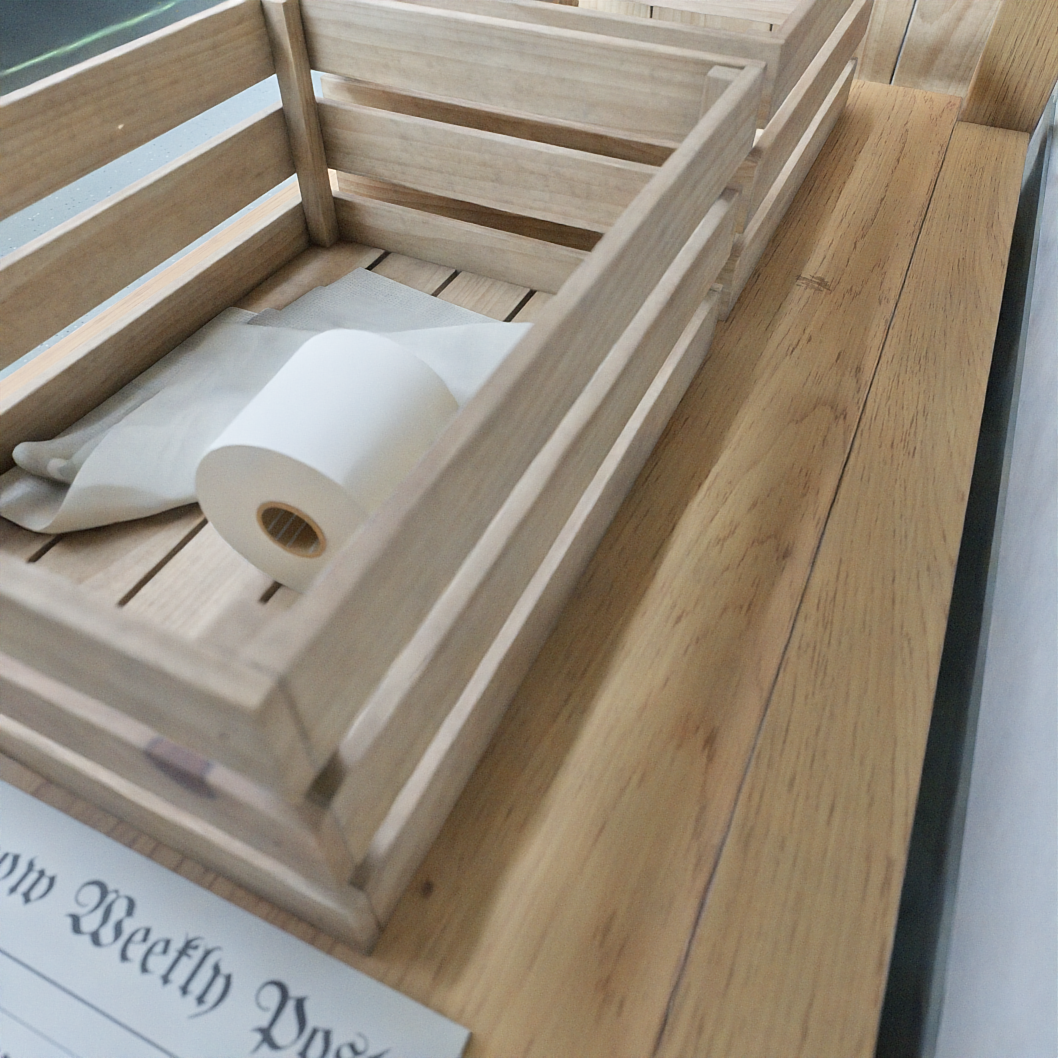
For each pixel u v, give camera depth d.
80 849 0.278
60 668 0.186
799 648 0.338
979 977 0.244
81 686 0.189
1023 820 0.252
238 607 0.167
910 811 0.292
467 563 0.245
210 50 0.415
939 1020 0.261
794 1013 0.250
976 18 0.818
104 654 0.165
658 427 0.411
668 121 0.397
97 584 0.345
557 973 0.257
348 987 0.250
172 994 0.249
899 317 0.499
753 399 0.446
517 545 0.261
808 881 0.276
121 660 0.162
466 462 0.201
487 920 0.267
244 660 0.158
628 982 0.255
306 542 0.323
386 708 0.212
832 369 0.464
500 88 0.423
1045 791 0.244
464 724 0.272
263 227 0.490
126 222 0.402
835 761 0.305
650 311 0.334
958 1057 0.239
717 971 0.257
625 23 0.408
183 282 0.449
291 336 0.438
